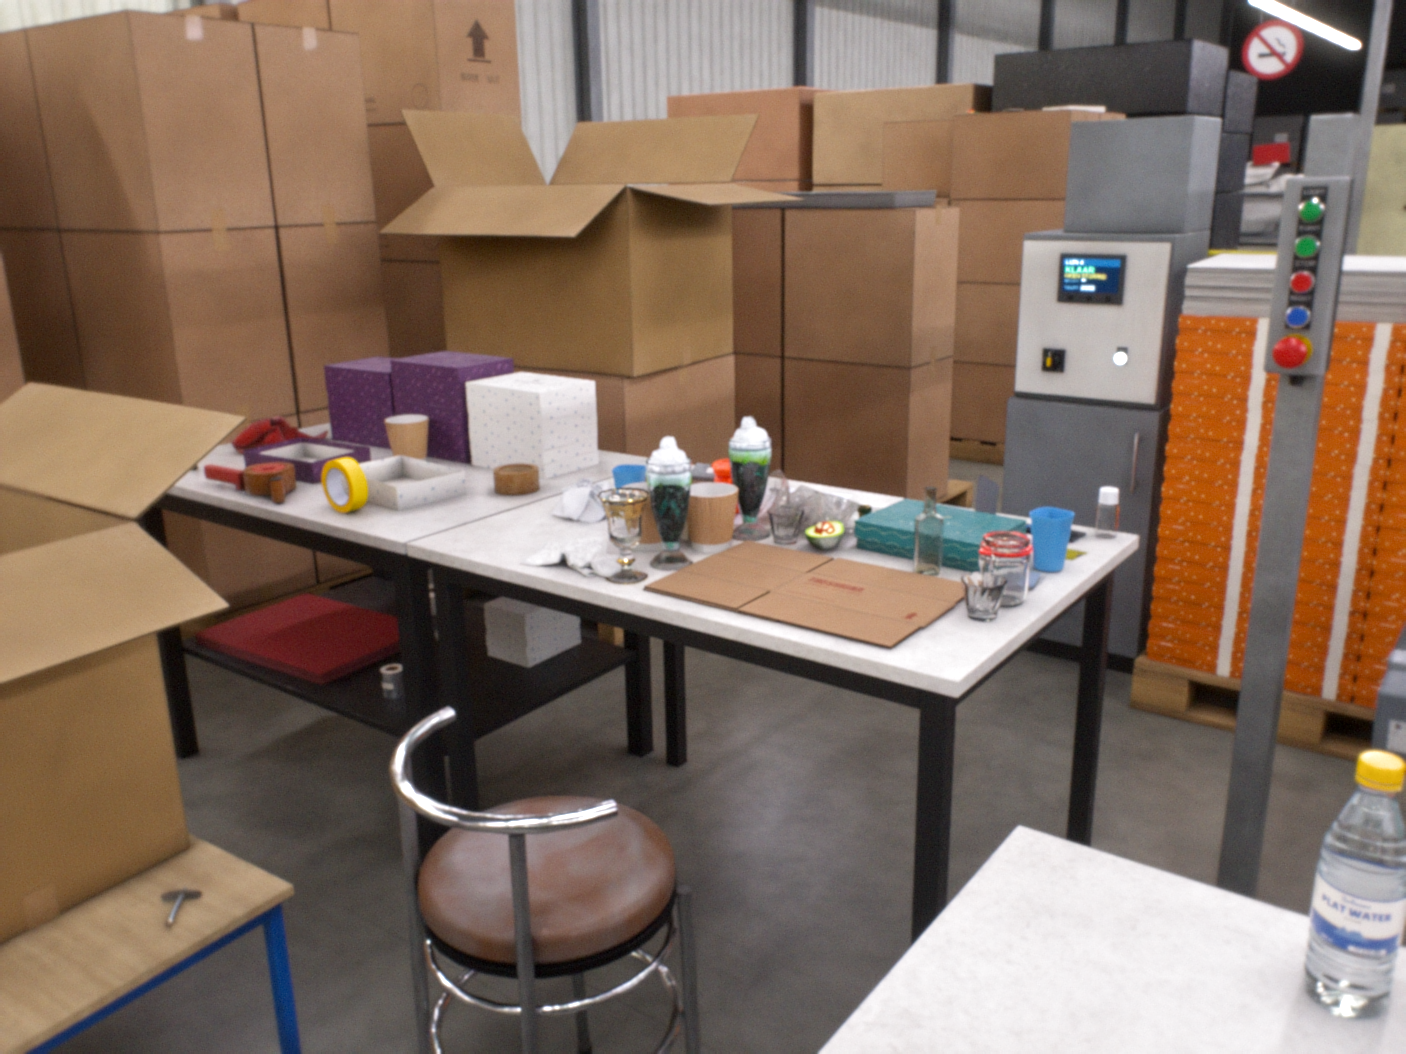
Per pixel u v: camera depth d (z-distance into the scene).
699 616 1.825
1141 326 3.175
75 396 2.237
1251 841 1.769
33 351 4.034
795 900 2.415
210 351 3.584
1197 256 3.284
